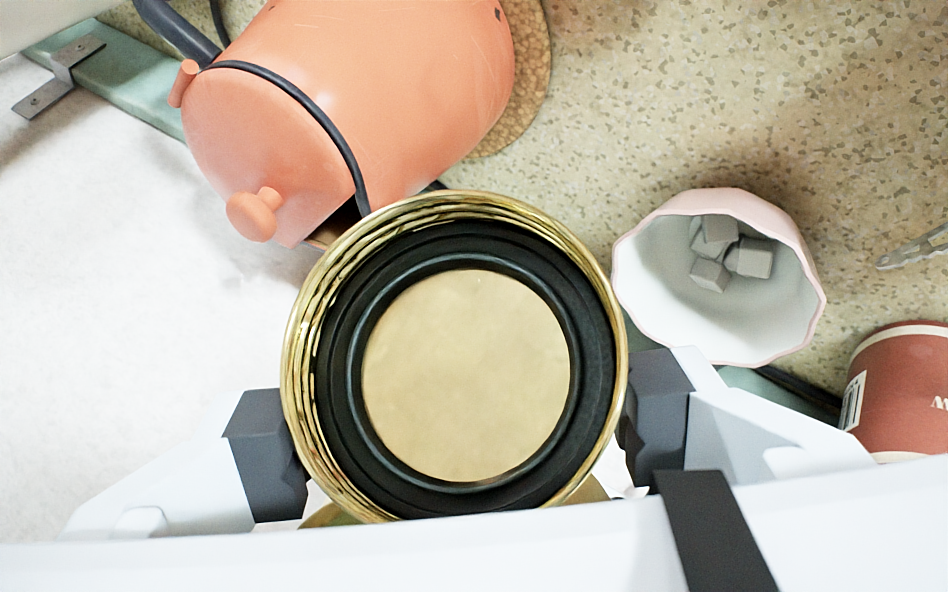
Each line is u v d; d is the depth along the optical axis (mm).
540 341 111
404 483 109
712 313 370
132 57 469
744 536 56
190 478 93
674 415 100
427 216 113
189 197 431
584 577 57
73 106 457
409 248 117
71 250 393
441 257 116
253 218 268
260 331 389
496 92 322
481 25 299
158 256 403
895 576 53
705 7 274
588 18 305
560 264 110
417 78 280
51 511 311
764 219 288
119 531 79
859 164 289
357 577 60
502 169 404
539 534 63
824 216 318
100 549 66
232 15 416
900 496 61
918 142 267
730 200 293
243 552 64
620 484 379
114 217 412
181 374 365
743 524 58
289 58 255
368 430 113
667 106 319
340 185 265
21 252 385
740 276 360
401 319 118
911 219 294
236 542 66
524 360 111
